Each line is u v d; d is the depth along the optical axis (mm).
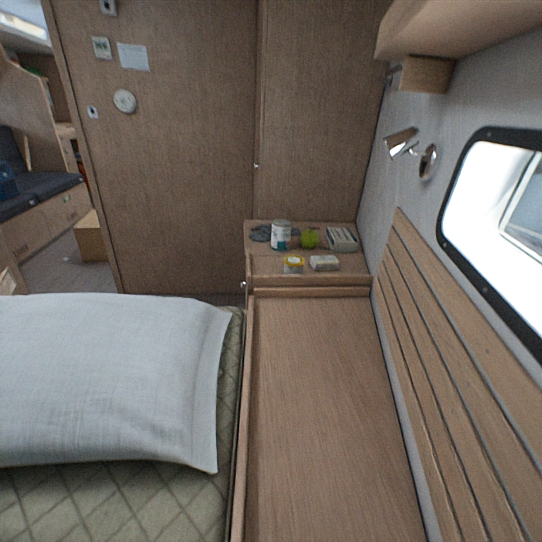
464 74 495
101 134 1513
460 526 340
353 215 1440
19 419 404
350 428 551
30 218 2355
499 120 380
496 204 500
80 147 1520
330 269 992
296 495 449
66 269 2258
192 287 2071
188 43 1367
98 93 1422
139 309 586
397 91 952
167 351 511
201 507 418
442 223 498
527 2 260
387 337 700
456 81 523
